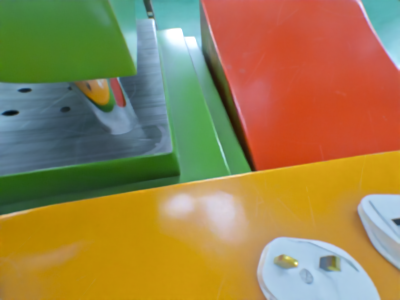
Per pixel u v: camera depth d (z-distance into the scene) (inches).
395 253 5.91
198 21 94.65
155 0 111.36
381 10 88.98
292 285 4.95
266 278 5.02
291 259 4.47
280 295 4.85
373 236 6.20
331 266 4.66
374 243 6.12
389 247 5.99
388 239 5.94
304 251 5.37
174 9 104.13
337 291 4.95
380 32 79.57
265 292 5.34
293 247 5.43
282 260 4.52
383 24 82.60
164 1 110.68
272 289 4.90
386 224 5.90
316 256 5.29
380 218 6.00
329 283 5.01
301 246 5.44
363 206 6.10
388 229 5.84
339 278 5.07
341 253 5.34
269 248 5.40
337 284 5.01
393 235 5.76
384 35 77.99
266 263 5.18
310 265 5.18
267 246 5.74
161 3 108.99
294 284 4.96
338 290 4.95
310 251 5.37
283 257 4.54
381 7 90.35
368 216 5.93
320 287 4.96
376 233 6.21
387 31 79.31
